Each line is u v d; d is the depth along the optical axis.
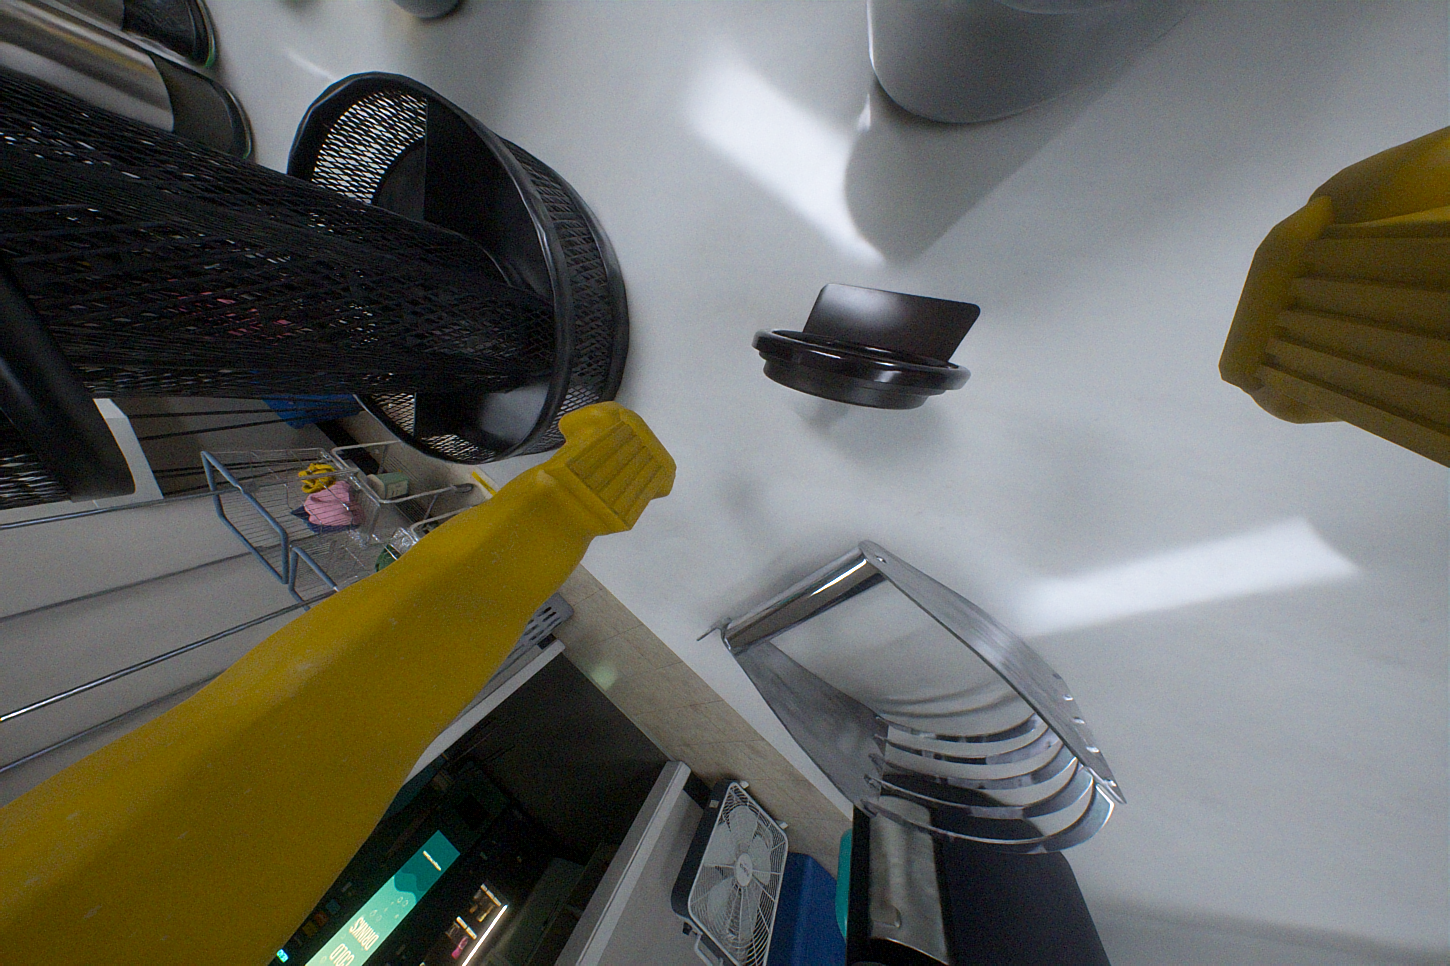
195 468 1.598
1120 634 0.131
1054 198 0.098
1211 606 0.117
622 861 1.570
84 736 1.056
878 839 0.180
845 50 0.105
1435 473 0.089
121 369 0.094
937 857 0.166
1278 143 0.081
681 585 0.224
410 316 0.105
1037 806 0.123
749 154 0.124
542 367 0.175
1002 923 0.140
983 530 0.138
